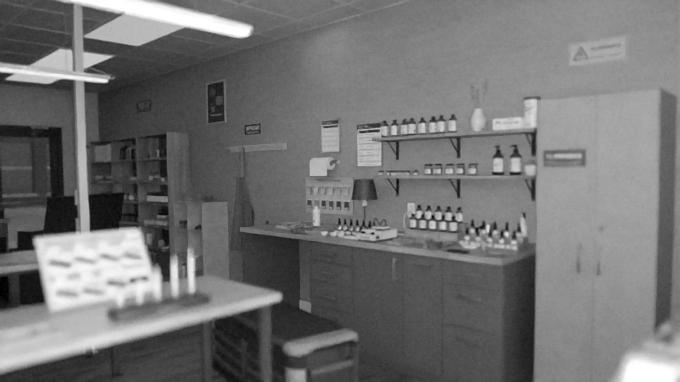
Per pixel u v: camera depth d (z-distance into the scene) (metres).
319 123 4.735
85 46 5.262
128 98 7.563
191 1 3.928
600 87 3.033
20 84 7.417
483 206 3.612
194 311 1.952
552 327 2.865
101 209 5.807
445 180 3.820
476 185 3.642
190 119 6.341
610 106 2.601
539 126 2.865
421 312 3.208
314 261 3.879
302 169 4.929
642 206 2.520
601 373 2.690
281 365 2.709
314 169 4.606
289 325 2.957
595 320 2.701
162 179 6.362
